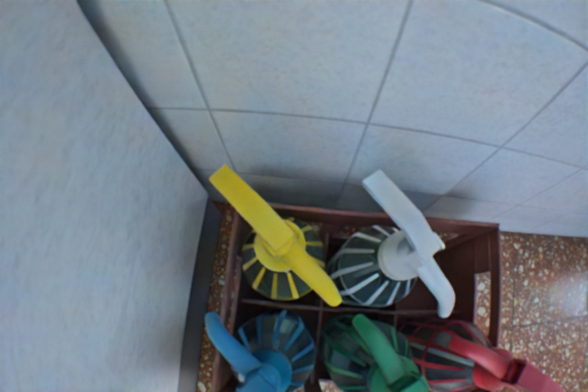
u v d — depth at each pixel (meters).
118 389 0.209
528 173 0.290
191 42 0.191
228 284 0.316
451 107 0.219
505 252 0.507
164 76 0.229
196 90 0.246
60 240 0.153
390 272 0.241
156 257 0.297
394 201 0.213
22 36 0.096
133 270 0.250
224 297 0.310
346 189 0.423
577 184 0.283
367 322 0.217
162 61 0.211
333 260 0.394
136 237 0.253
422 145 0.283
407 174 0.350
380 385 0.200
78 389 0.154
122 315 0.229
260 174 0.410
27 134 0.118
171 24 0.174
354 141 0.297
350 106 0.244
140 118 0.238
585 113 0.168
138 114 0.233
